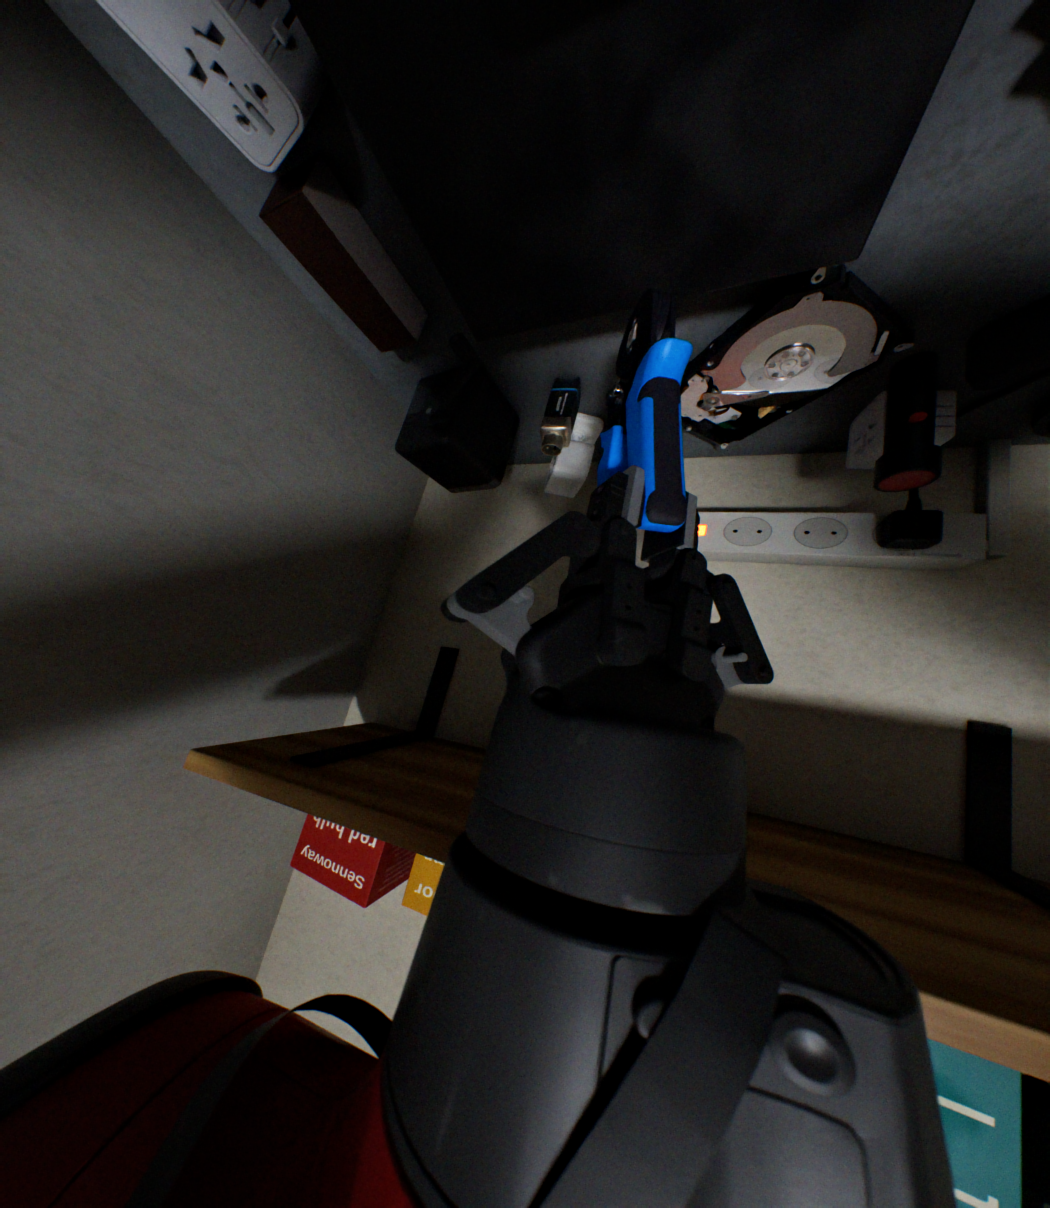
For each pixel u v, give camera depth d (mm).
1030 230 196
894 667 327
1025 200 185
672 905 72
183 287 260
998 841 278
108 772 270
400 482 494
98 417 234
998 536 319
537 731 92
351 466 418
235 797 362
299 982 408
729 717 354
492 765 100
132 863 294
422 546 517
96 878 274
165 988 124
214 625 317
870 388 305
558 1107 58
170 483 273
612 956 66
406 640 484
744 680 145
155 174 238
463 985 71
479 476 369
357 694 484
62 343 216
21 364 204
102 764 266
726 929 69
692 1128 53
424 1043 71
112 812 276
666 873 73
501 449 381
